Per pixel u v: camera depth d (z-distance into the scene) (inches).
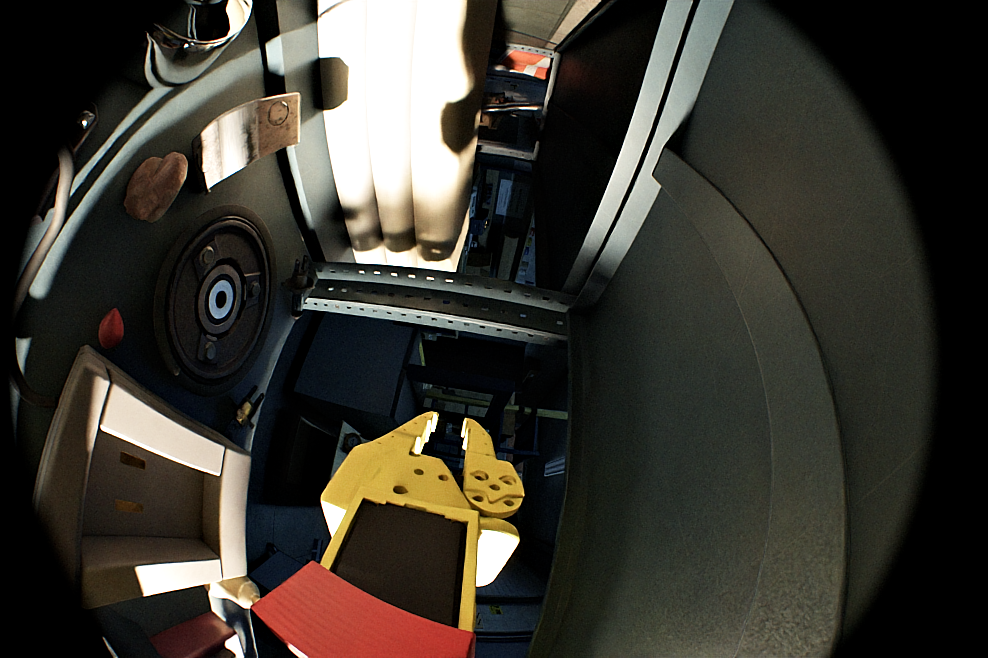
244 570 3.85
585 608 5.88
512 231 104.99
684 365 5.69
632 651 2.32
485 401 95.84
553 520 160.57
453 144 8.73
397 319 17.43
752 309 2.73
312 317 63.85
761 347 2.49
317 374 55.86
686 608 2.04
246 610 3.72
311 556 60.18
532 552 142.65
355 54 3.41
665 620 2.32
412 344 61.61
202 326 4.99
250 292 7.25
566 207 16.91
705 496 3.61
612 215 8.62
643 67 2.92
